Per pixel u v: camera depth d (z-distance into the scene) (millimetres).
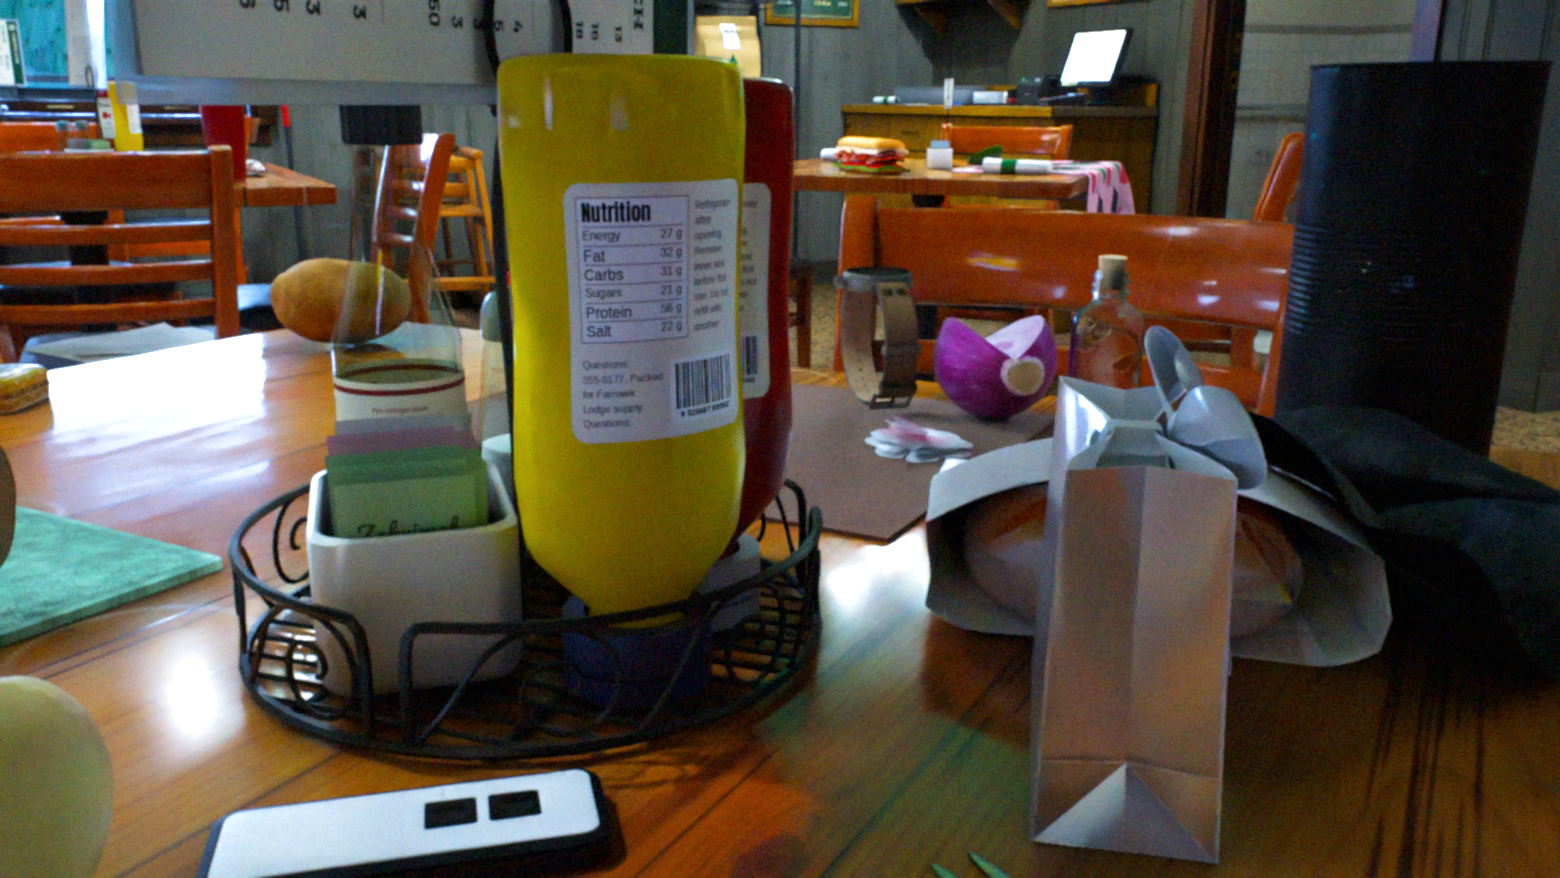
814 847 333
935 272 1195
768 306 428
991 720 400
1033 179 3025
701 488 382
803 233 6599
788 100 418
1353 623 460
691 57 355
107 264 2896
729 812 348
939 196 3509
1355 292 616
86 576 505
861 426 747
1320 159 624
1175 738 325
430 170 3038
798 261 3835
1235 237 1090
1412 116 587
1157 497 319
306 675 429
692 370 372
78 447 701
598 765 372
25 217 5093
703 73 355
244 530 439
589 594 386
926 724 398
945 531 549
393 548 387
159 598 494
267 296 3043
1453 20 4137
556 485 369
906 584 511
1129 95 5408
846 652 448
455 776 366
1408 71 584
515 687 421
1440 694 422
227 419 763
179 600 492
